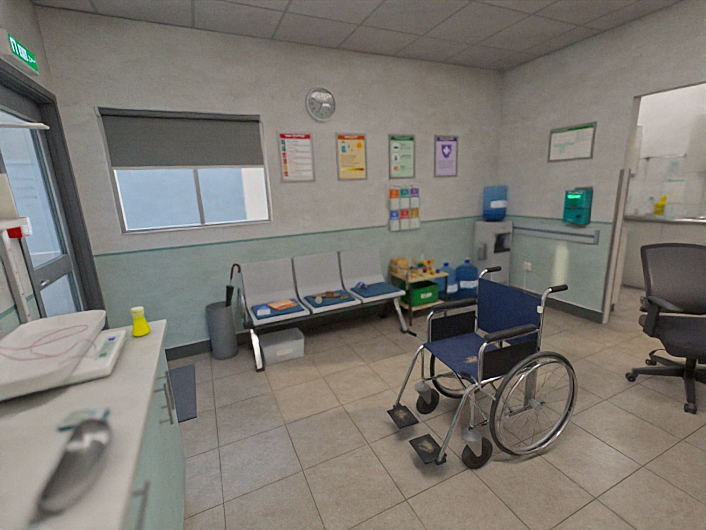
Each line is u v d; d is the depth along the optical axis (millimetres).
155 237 2765
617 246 3216
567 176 3462
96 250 2613
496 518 1494
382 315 3721
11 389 893
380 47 3113
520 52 3398
